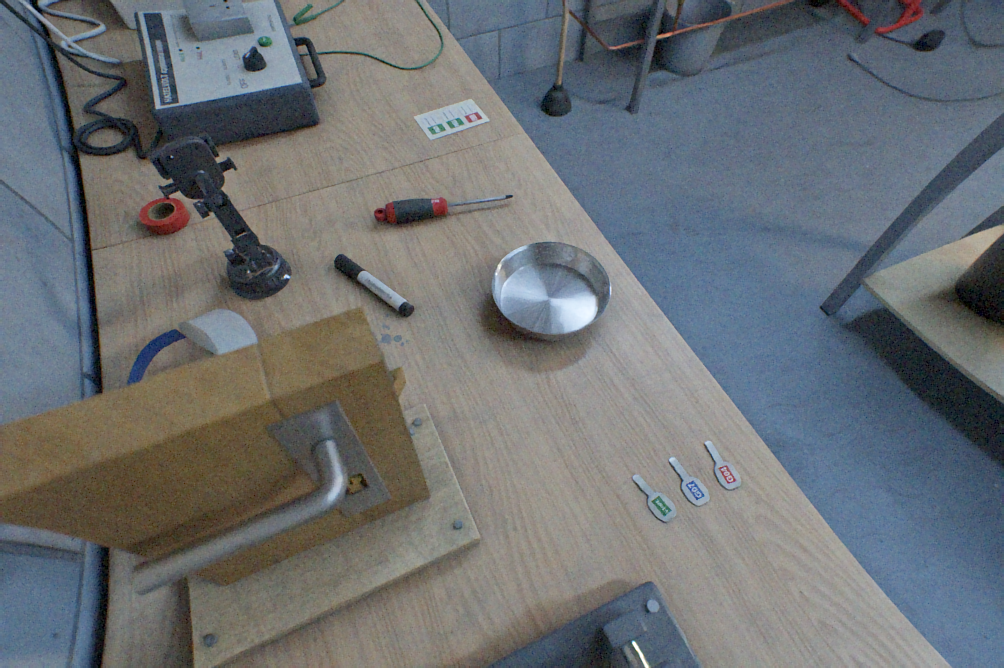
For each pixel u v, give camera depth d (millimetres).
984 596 1378
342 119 934
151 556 400
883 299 1613
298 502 345
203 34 915
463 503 555
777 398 1650
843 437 1583
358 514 512
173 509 361
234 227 614
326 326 339
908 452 1561
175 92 844
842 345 1756
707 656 503
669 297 1857
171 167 620
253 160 874
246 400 311
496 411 635
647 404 642
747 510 576
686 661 473
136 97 958
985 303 1546
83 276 755
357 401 352
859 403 1643
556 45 2546
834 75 2579
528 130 2349
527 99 2470
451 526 542
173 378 318
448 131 918
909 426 1605
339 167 867
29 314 610
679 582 537
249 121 873
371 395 354
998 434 1599
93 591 544
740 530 565
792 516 573
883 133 2345
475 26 2310
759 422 1606
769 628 516
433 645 505
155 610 522
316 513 344
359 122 930
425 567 536
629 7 2554
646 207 2097
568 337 675
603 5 2492
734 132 2349
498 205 825
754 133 2346
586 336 694
